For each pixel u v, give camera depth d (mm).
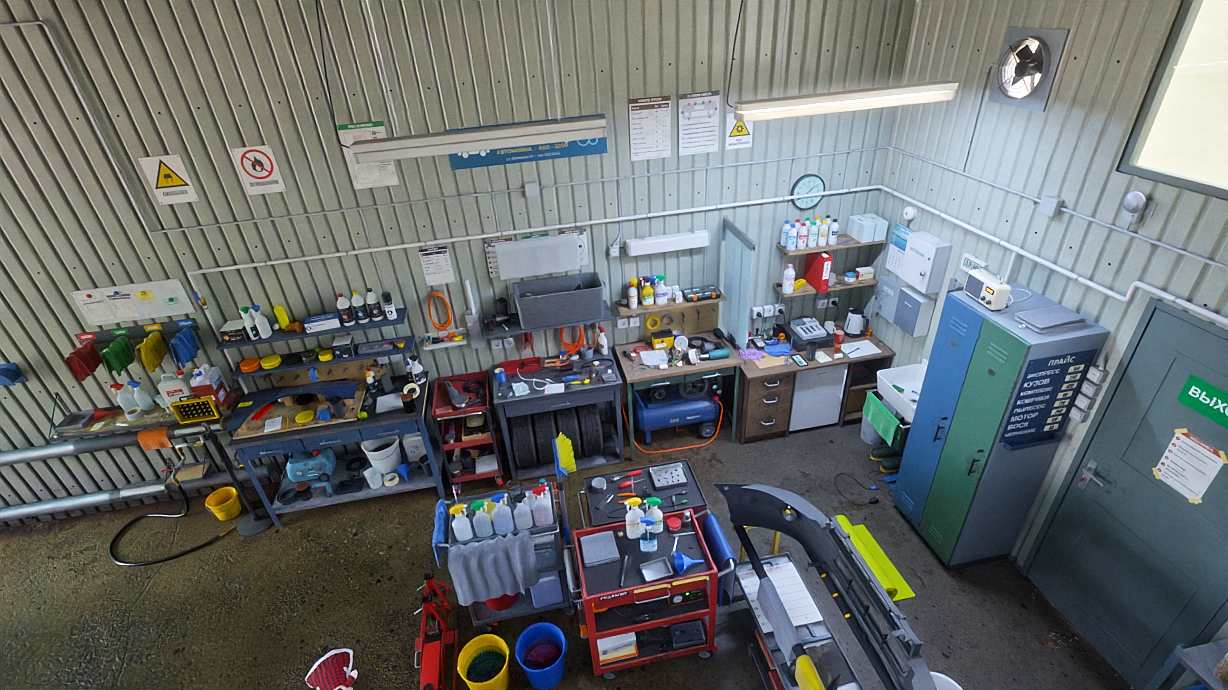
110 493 4657
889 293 4671
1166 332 2738
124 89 3440
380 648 3679
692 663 3468
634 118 4052
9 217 3666
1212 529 2668
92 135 3527
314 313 4348
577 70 3846
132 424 4257
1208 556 2704
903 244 4495
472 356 4779
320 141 3781
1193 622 2814
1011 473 3454
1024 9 3208
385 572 4172
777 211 4619
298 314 4330
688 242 4508
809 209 4661
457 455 4893
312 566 4260
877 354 4810
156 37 3344
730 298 4960
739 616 3705
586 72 3851
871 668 3374
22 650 3830
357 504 4768
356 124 3755
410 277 4349
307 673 3571
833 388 4956
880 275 4868
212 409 4091
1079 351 3029
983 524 3669
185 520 4738
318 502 4564
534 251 4313
